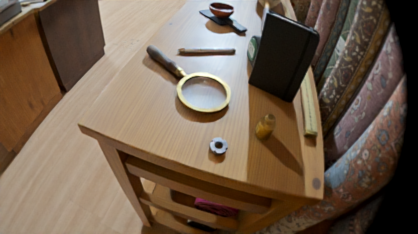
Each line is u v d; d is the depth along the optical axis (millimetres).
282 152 300
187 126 338
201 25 578
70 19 1440
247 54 472
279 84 364
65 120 1474
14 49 1034
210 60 460
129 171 460
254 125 338
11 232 823
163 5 2955
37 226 901
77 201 1059
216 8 620
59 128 1421
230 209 576
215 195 386
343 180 235
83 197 1081
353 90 329
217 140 310
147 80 413
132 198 615
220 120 346
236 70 438
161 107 365
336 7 414
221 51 478
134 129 333
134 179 524
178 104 370
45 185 1103
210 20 605
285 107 366
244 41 524
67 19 1409
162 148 310
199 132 330
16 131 1199
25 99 1237
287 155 295
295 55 310
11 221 877
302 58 303
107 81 1772
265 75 373
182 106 367
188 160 296
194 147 311
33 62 1229
